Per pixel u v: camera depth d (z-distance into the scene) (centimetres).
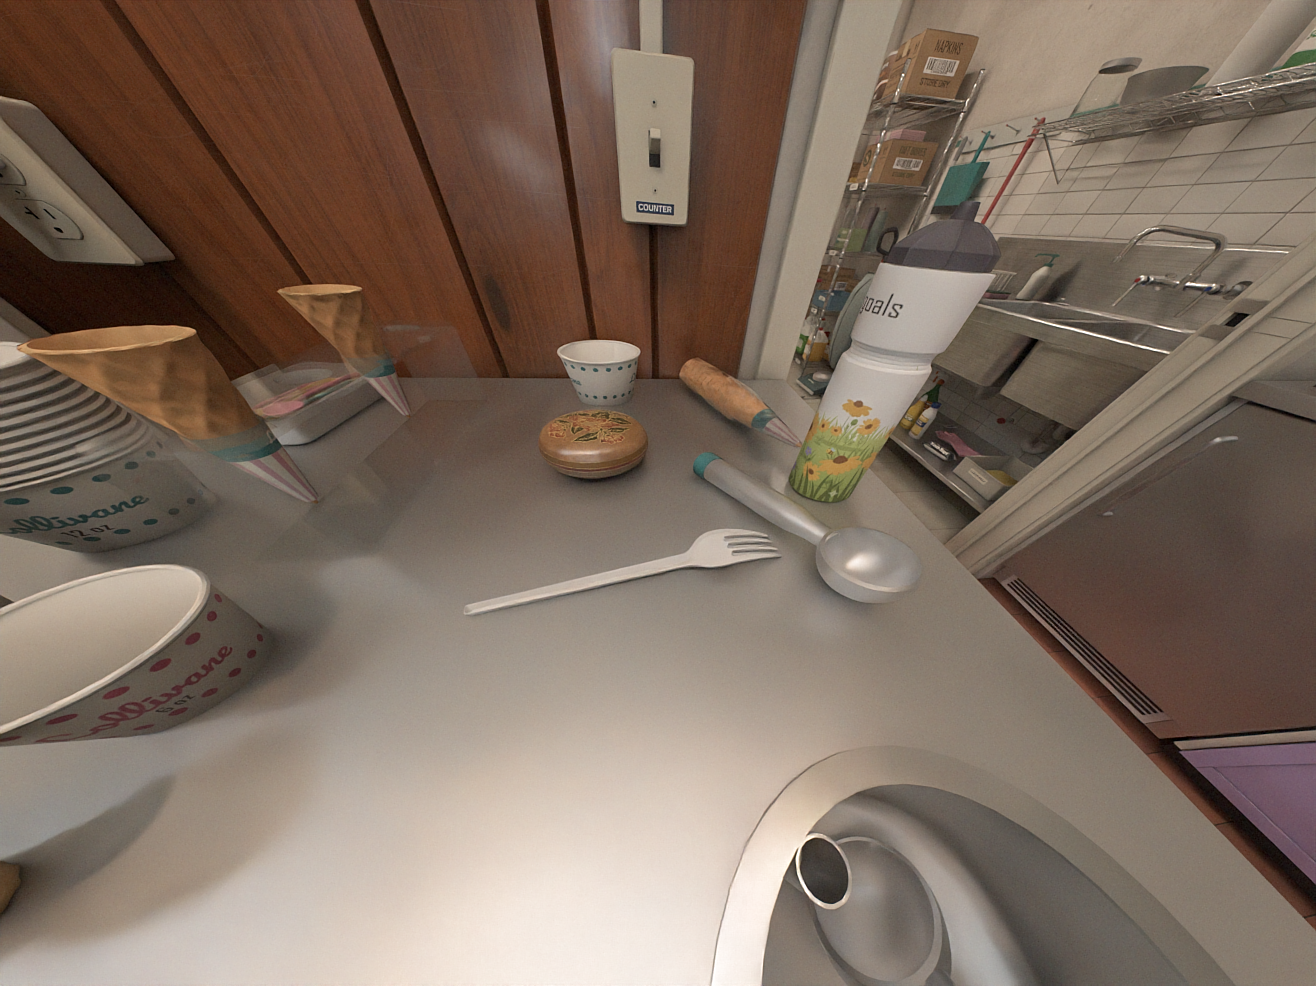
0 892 11.3
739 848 13.4
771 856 13.1
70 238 30.9
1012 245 161.0
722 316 47.1
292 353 44.4
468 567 23.2
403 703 16.7
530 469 32.3
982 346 132.0
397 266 38.7
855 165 238.7
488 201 35.5
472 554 24.0
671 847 13.3
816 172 37.0
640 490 30.7
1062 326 103.4
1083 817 14.7
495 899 12.1
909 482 182.0
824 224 40.7
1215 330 71.8
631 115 29.5
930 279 17.6
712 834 13.7
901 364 21.1
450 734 15.8
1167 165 116.2
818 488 29.6
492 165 33.5
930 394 192.1
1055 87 145.3
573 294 42.9
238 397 17.7
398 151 32.1
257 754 14.9
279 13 26.0
